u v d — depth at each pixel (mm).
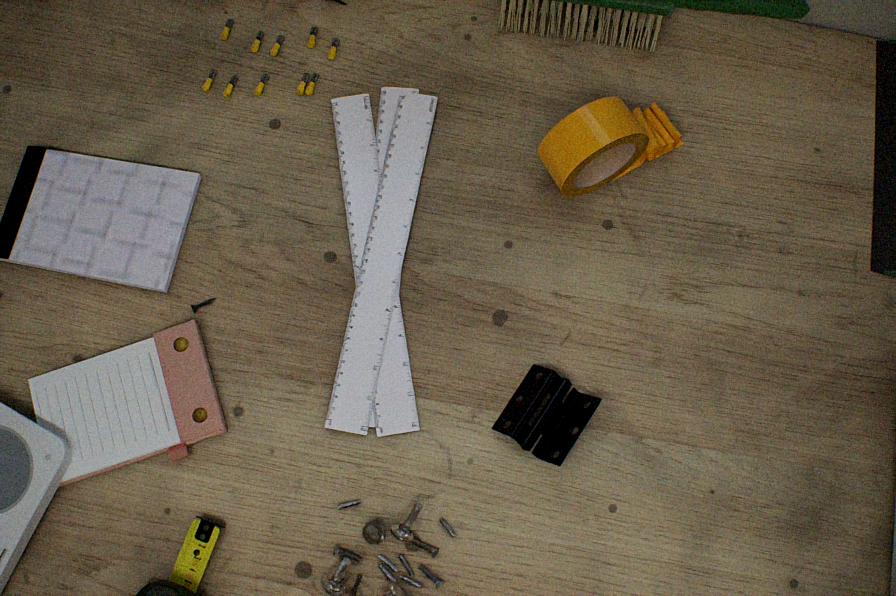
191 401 812
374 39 941
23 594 772
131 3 959
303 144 905
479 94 920
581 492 799
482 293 856
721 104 916
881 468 802
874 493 795
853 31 949
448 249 870
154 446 804
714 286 857
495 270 863
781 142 902
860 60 932
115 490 802
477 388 829
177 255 868
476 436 815
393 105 915
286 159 900
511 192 887
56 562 781
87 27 951
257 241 874
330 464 809
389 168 889
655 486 800
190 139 908
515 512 795
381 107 915
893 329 842
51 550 785
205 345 842
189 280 862
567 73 927
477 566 781
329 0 956
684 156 898
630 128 818
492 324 847
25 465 782
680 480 802
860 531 785
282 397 827
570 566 780
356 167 892
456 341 842
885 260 861
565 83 923
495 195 886
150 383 822
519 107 915
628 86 922
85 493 801
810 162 895
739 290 855
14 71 936
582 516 793
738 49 936
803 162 895
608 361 835
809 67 929
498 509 796
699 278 859
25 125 915
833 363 833
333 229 877
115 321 850
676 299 853
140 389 820
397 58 934
